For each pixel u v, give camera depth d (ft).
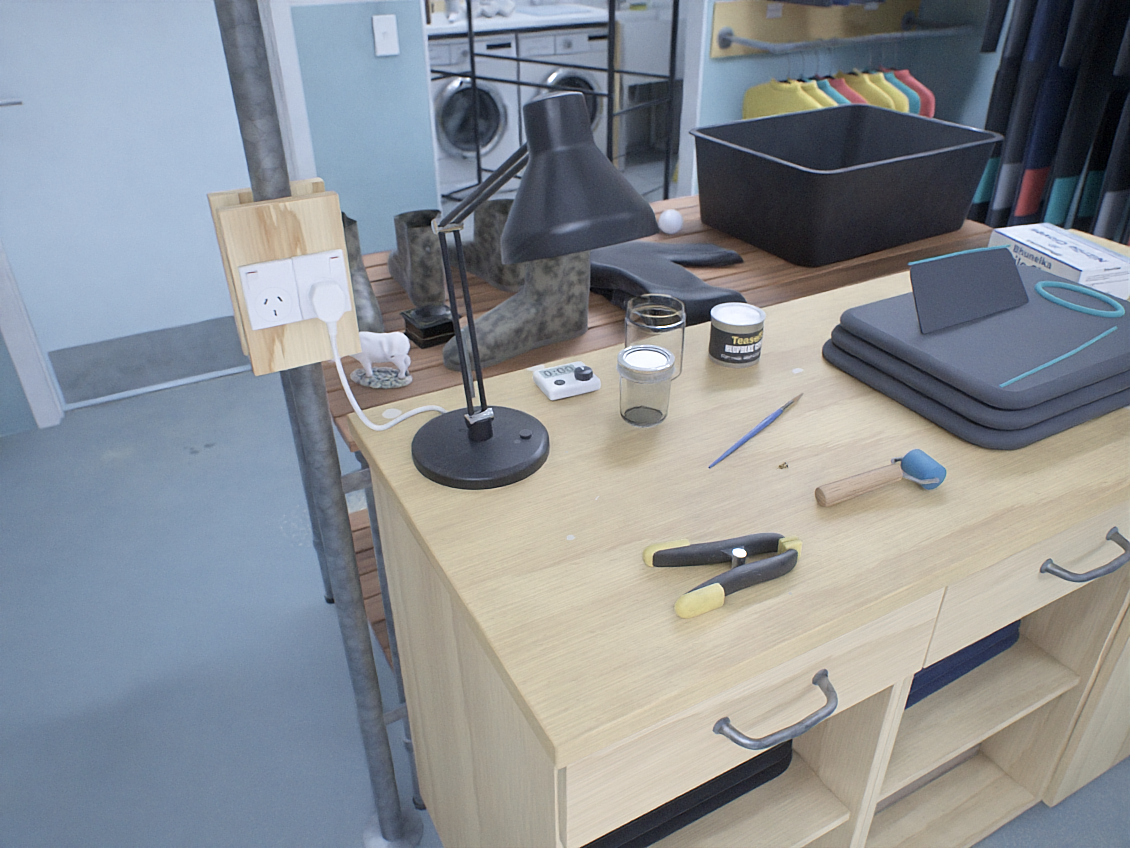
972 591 3.235
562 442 3.540
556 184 2.224
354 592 4.164
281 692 6.186
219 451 8.882
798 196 5.375
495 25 14.709
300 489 8.302
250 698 6.141
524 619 2.677
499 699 2.930
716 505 3.169
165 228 9.190
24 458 8.796
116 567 7.353
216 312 9.856
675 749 2.729
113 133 8.560
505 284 5.281
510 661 2.531
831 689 2.891
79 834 5.258
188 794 5.487
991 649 4.652
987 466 3.372
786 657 2.630
